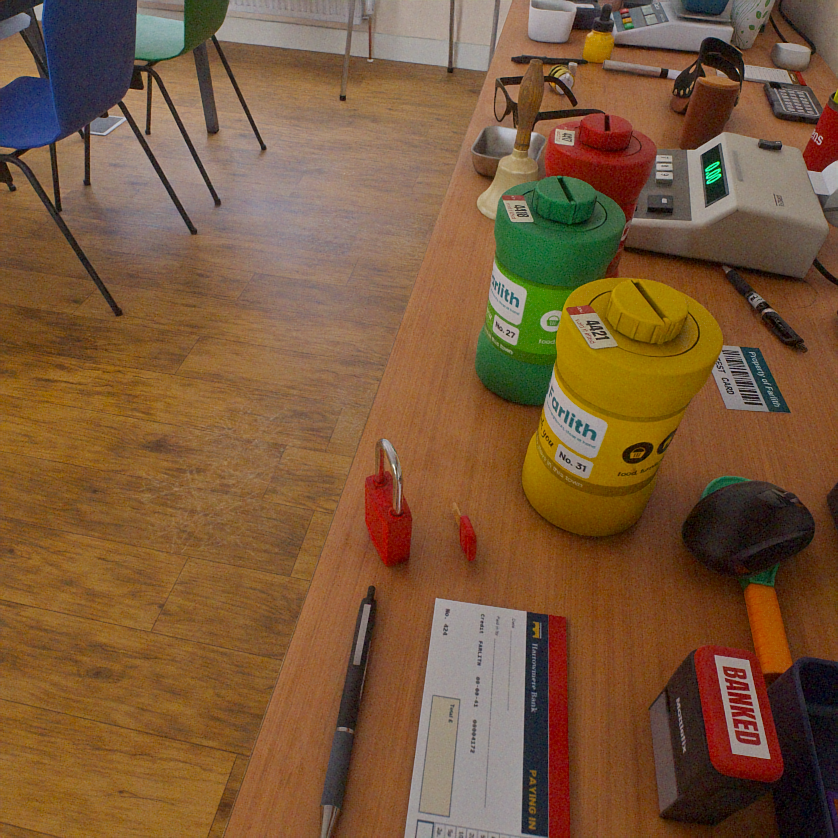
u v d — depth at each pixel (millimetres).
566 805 330
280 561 1317
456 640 389
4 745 1053
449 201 777
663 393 352
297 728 354
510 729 355
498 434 515
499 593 417
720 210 668
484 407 535
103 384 1646
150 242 2114
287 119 2855
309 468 1490
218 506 1404
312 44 3486
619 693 376
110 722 1087
